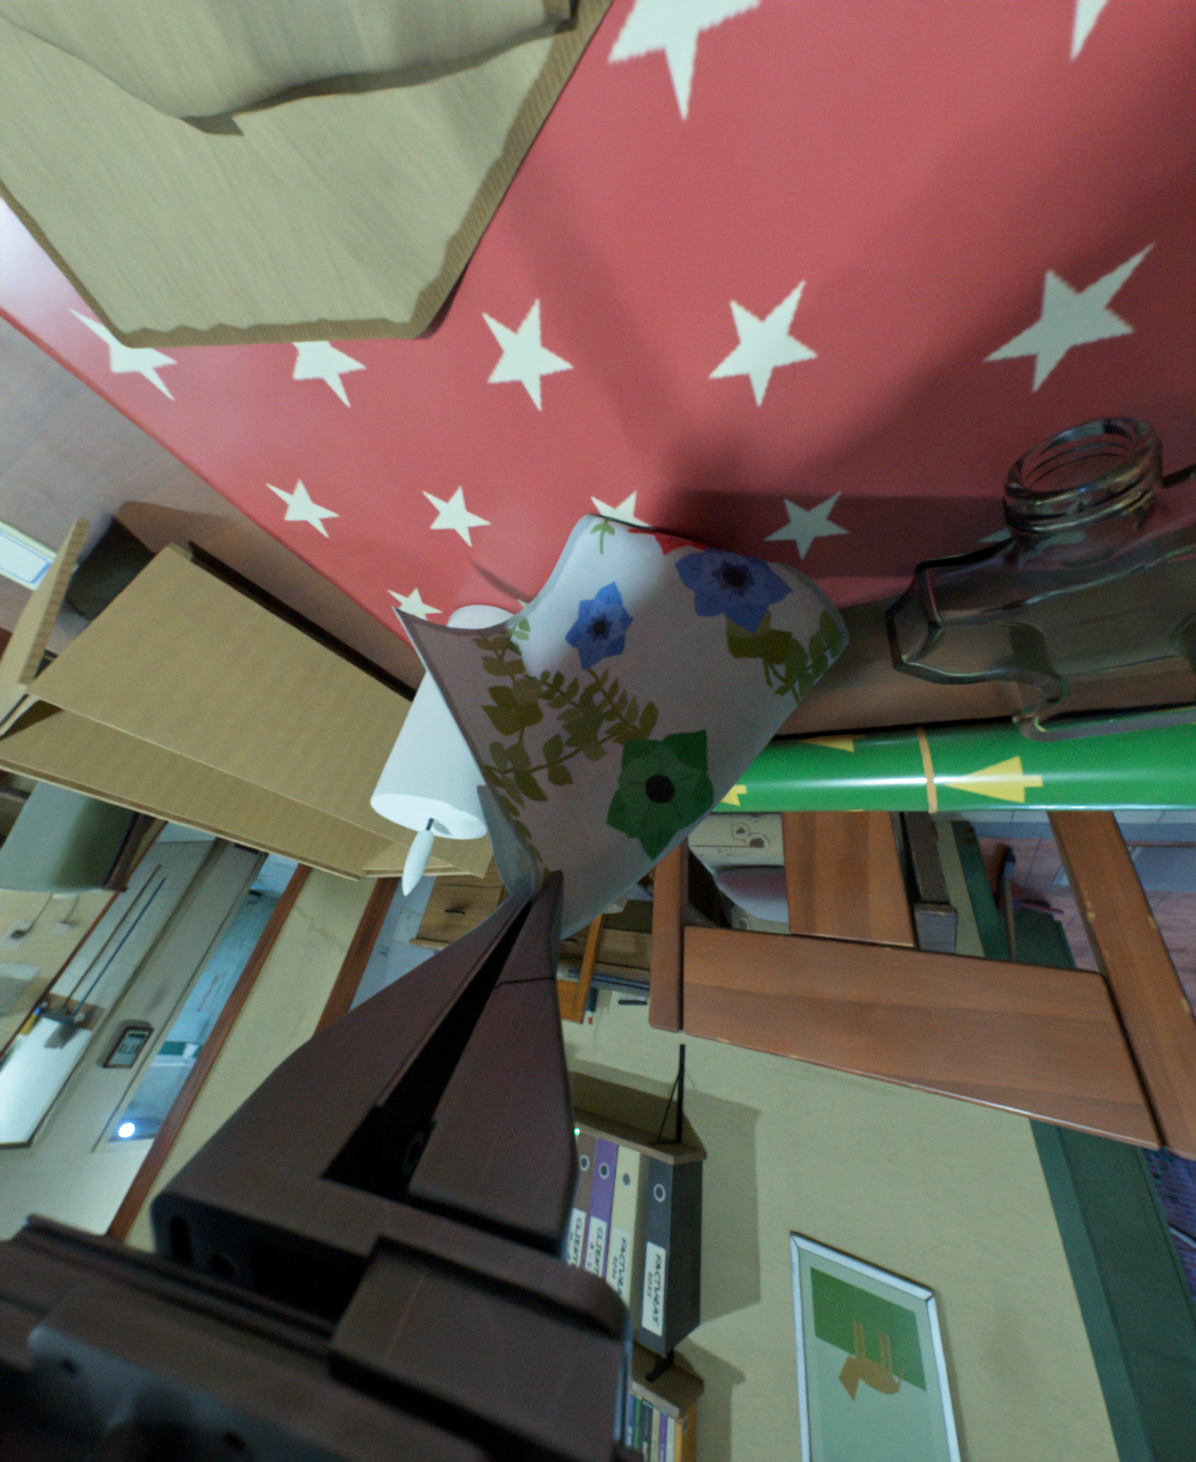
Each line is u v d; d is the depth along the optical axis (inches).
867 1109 64.11
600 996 86.11
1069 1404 49.16
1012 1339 52.04
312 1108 2.98
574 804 6.33
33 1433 2.35
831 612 6.83
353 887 131.83
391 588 9.70
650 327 5.49
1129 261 4.63
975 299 4.95
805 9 3.87
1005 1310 52.98
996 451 5.96
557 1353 2.14
